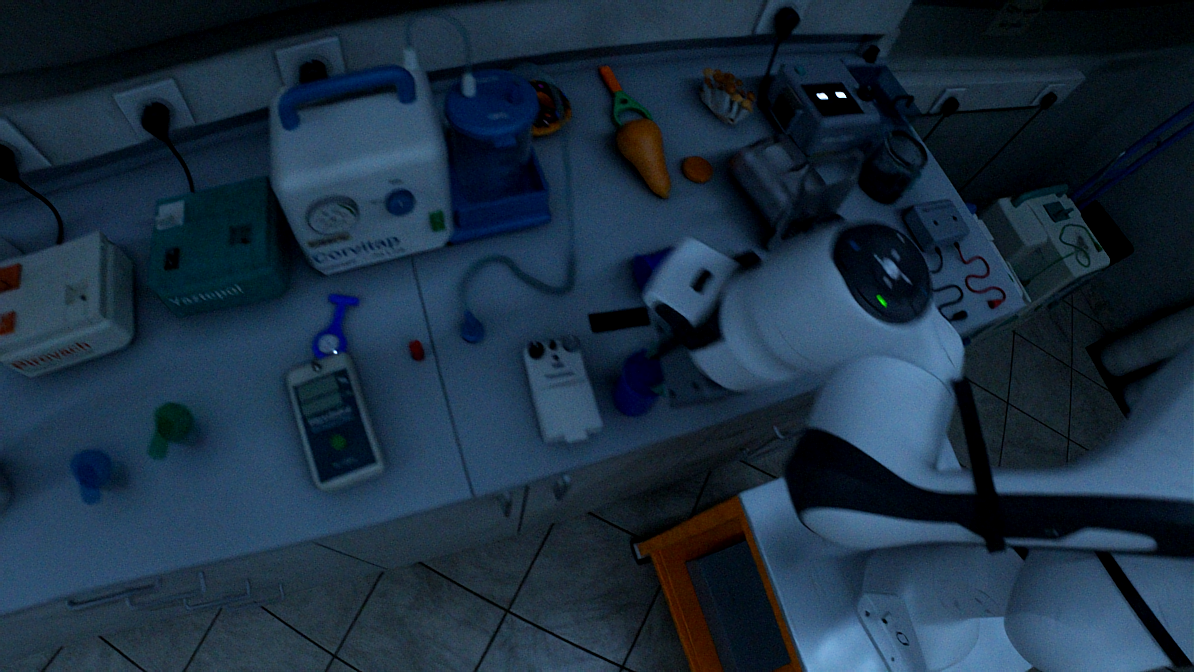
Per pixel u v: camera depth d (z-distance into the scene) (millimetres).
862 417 355
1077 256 1368
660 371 650
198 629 1258
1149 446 240
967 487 299
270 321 702
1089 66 1429
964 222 873
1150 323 1789
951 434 1751
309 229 628
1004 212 1403
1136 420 254
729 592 1174
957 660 660
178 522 582
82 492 575
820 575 761
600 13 793
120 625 1066
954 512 298
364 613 1348
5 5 531
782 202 780
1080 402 1876
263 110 793
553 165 857
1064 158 2030
